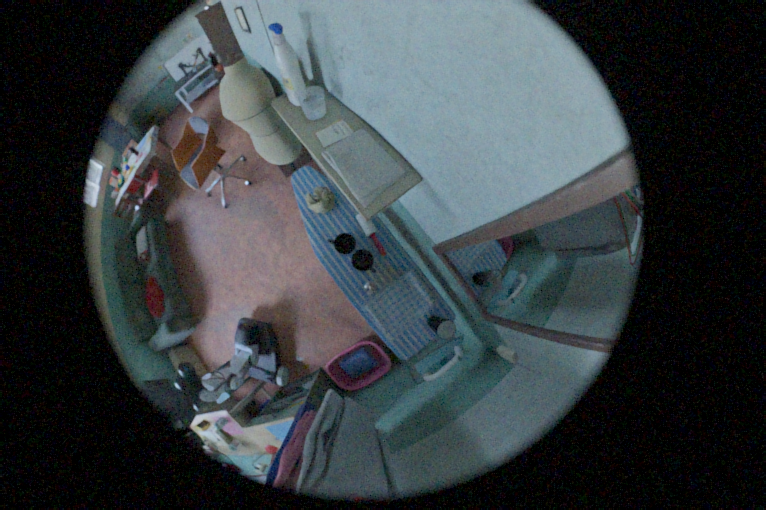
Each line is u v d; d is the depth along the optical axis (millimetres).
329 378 1335
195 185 1242
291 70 395
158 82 1520
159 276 1161
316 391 1033
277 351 1342
